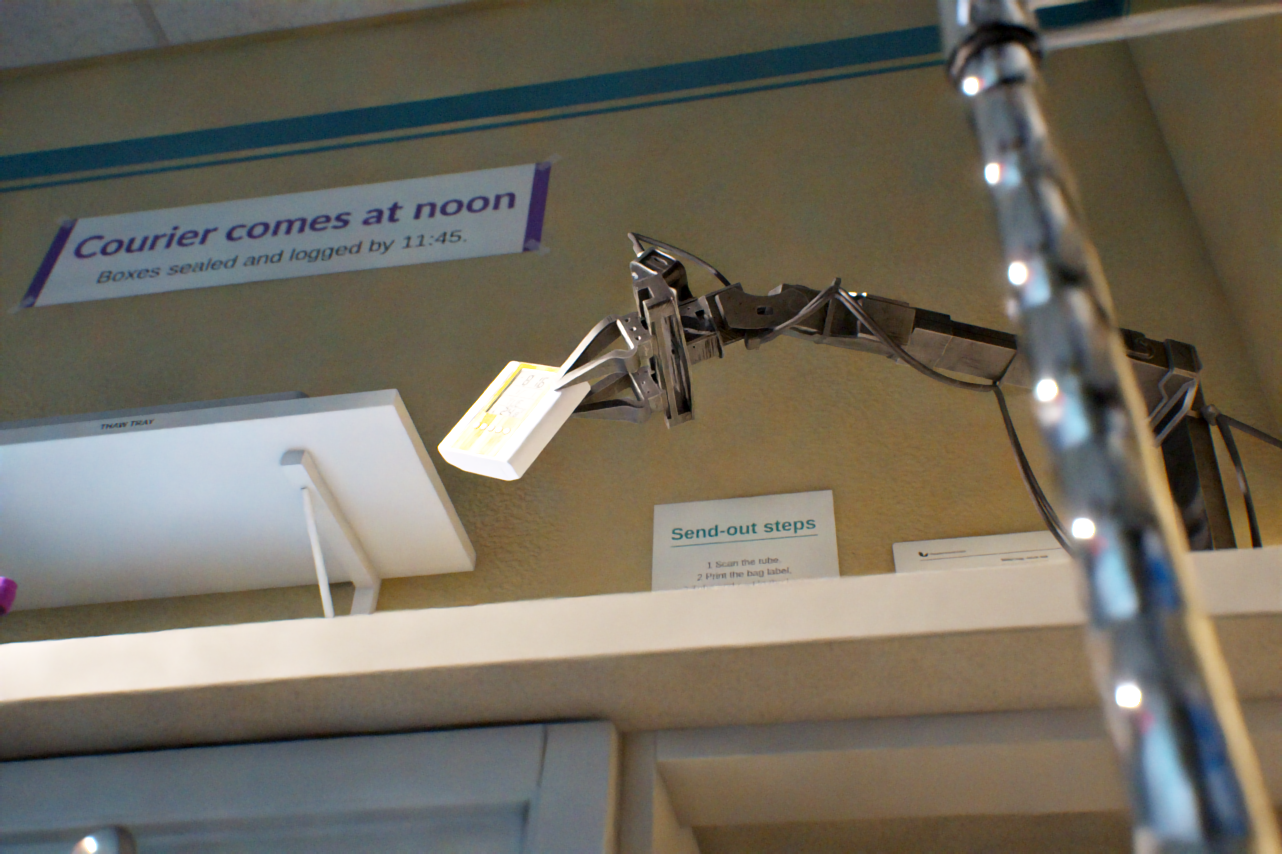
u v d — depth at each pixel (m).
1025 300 0.353
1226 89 1.549
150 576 1.588
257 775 0.685
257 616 1.578
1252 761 0.642
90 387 1.926
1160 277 1.669
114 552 1.552
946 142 1.931
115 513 1.493
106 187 2.279
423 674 0.646
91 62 2.570
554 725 0.671
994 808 0.693
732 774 0.676
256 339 1.929
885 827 0.758
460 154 2.149
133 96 2.472
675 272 1.126
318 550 1.425
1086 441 0.313
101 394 1.911
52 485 1.458
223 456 1.409
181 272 2.072
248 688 0.662
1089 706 0.645
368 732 0.694
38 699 0.672
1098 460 0.308
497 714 0.675
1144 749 0.263
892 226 1.831
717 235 1.890
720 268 1.841
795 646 0.615
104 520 1.504
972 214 1.816
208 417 1.377
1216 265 1.654
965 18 0.434
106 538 1.531
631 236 1.190
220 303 2.003
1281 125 1.378
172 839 0.679
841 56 2.128
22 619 1.647
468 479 1.662
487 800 0.652
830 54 2.138
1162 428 1.127
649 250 1.145
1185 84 1.716
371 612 1.535
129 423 1.393
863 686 0.640
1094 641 0.288
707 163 2.008
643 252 1.147
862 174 1.919
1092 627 0.289
